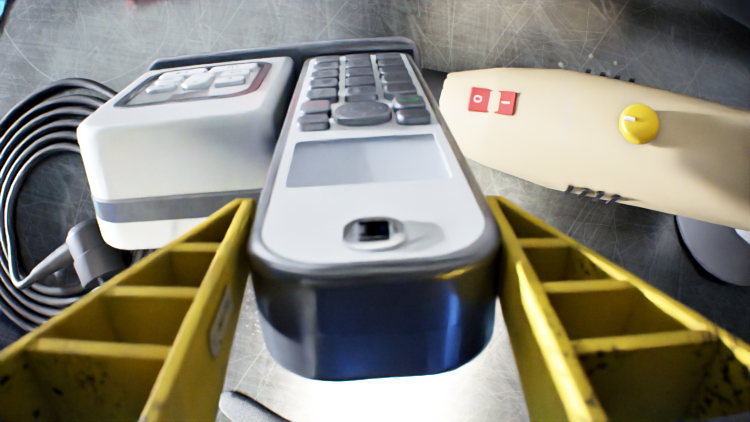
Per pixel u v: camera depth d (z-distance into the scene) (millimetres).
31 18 392
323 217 105
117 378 70
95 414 74
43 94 383
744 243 334
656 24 374
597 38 375
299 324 94
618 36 374
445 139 139
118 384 71
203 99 188
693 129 265
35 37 391
